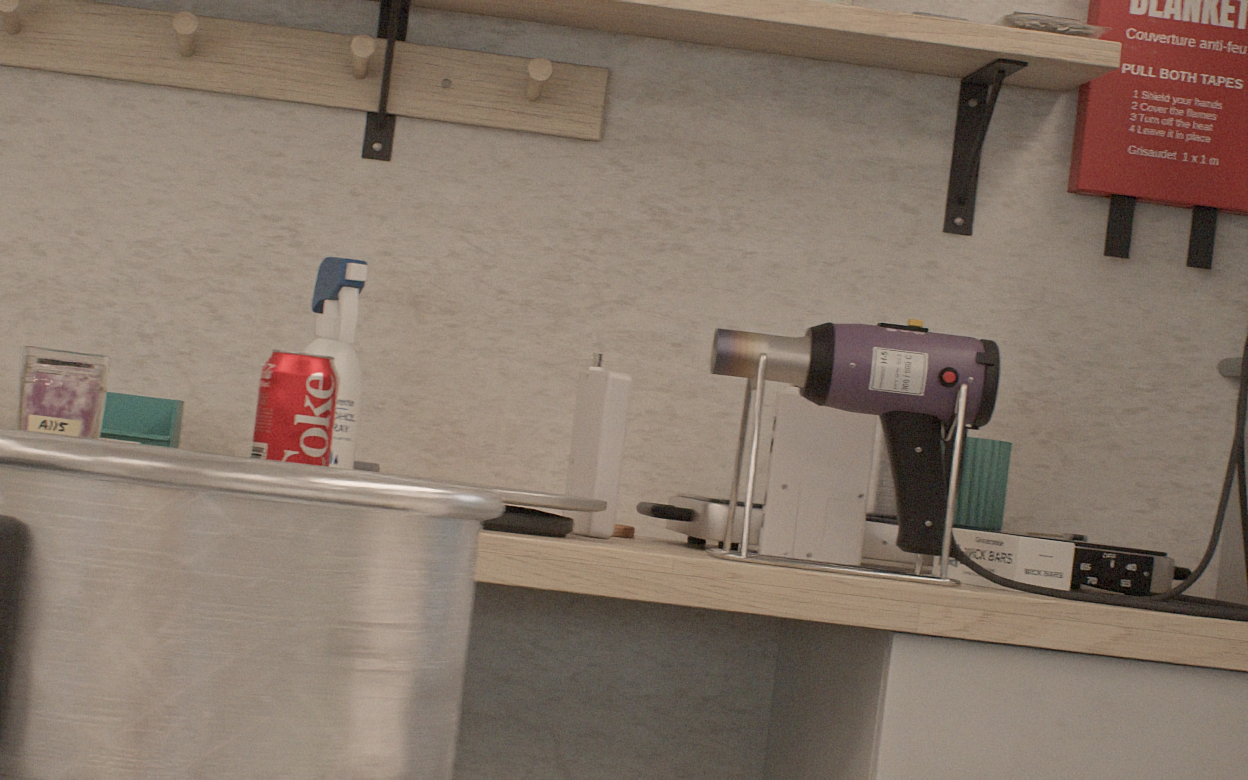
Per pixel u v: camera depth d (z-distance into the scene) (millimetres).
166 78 3131
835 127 3204
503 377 3174
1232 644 2597
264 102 3158
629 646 3181
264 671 544
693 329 3190
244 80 3137
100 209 3143
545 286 3178
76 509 538
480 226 3174
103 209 3144
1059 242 3221
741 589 2565
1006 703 2603
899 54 3092
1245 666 2598
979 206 3215
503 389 3174
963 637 2579
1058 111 3223
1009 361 3216
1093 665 2609
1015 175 3219
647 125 3189
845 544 2781
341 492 546
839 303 3202
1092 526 3221
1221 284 3235
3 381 3133
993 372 2652
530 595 3174
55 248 3139
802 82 3202
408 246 3168
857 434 2783
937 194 3212
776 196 3198
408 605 563
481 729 3168
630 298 3185
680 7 2970
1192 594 3228
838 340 2648
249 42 3138
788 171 3200
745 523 2615
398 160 3168
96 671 537
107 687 537
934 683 2598
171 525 539
